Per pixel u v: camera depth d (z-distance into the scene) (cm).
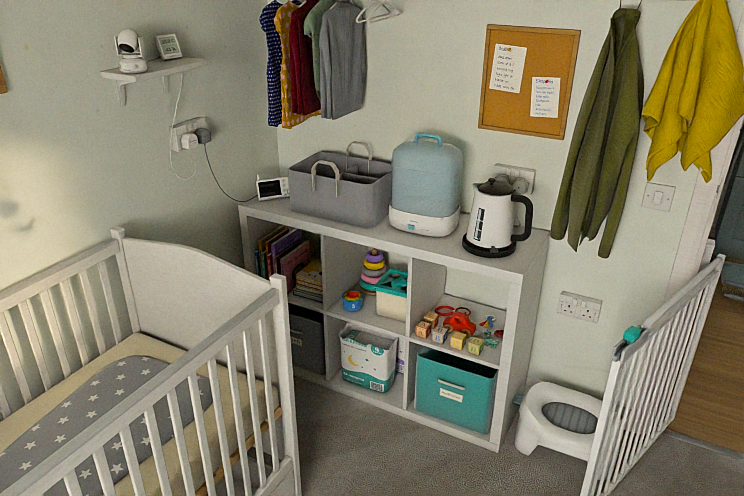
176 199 215.0
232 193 241.8
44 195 169.3
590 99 178.8
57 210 174.0
